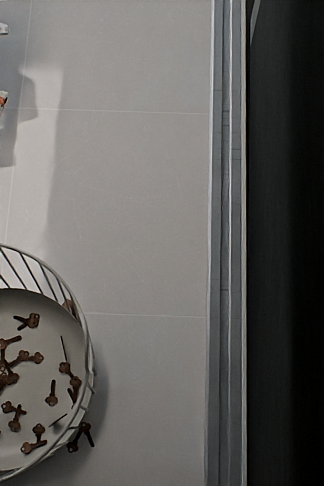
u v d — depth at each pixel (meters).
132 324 1.410
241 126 0.871
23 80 1.585
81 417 1.319
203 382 1.374
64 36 1.621
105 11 1.642
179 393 1.368
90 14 1.640
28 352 1.381
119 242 1.465
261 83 2.165
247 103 2.505
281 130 1.706
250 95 2.477
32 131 1.545
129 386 1.372
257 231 2.088
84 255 1.456
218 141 0.863
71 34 1.623
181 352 1.393
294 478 1.332
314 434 1.175
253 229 2.193
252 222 2.229
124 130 1.546
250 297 2.187
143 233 1.471
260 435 1.819
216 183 0.845
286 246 1.551
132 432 1.345
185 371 1.381
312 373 1.214
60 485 1.315
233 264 0.813
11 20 1.635
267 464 1.677
